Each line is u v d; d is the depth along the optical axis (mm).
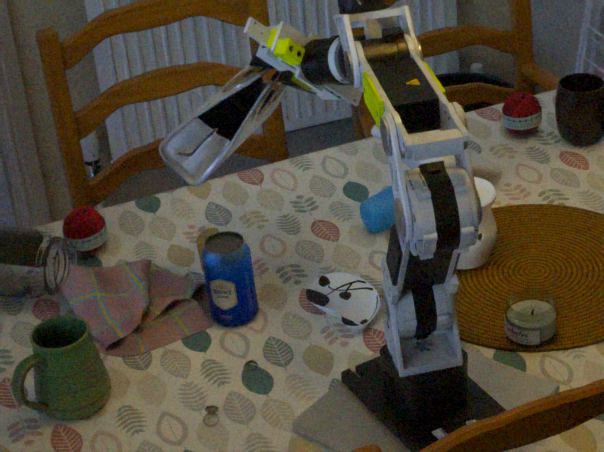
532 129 2316
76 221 2034
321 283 1960
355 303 1930
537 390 1733
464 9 3572
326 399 1733
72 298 1915
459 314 1900
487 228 1957
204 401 1767
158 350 1862
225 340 1876
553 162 2254
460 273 1985
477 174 2089
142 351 1859
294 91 3398
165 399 1772
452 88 2824
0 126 3212
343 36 1592
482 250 1963
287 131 3442
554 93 2459
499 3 3606
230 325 1890
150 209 2171
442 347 1670
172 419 1738
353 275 1965
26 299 1975
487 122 2374
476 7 3584
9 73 3138
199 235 1942
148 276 1986
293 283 1986
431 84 1487
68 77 3223
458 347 1648
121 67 3185
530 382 1747
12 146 3231
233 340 1875
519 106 2296
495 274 1977
